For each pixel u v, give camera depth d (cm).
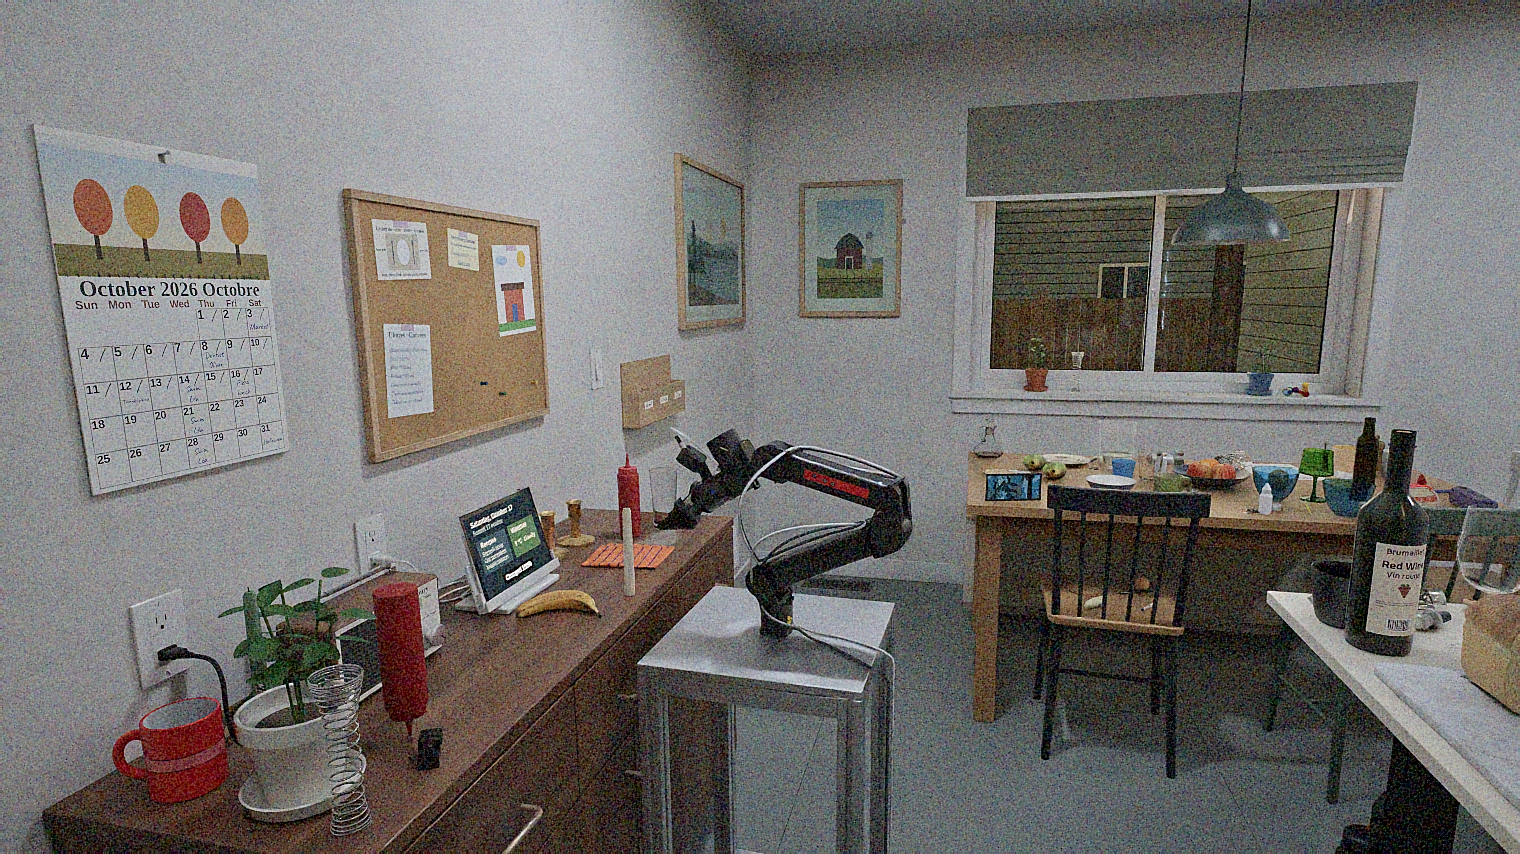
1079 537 256.1
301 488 131.4
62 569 96.8
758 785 237.3
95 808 95.3
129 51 102.4
